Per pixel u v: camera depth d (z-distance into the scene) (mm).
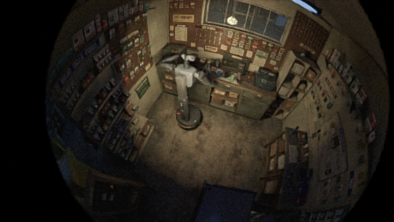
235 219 740
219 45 2273
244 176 1972
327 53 1152
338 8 272
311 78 1799
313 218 420
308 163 1327
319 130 1342
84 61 591
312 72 1708
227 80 2235
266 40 1925
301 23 1371
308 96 1944
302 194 979
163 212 1235
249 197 929
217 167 2052
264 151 2356
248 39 1993
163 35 2171
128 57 1444
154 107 2689
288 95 2292
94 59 674
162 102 2820
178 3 1677
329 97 1265
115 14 659
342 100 942
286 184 1122
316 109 1540
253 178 1948
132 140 1650
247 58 2326
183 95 1747
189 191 1660
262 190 1635
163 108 2716
